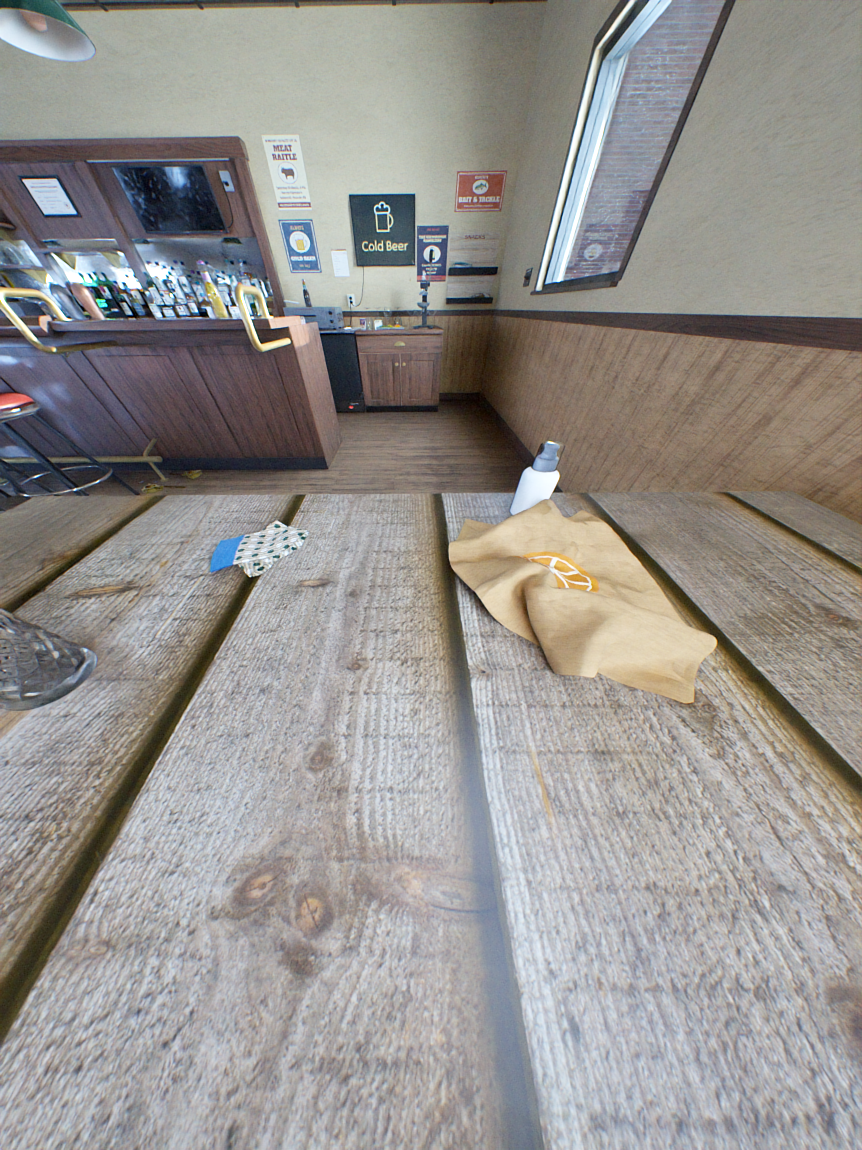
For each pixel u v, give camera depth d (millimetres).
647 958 150
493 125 2332
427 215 2702
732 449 851
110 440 2157
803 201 693
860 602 326
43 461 1552
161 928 159
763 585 347
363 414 3547
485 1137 118
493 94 2228
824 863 175
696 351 956
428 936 156
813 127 675
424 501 505
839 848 179
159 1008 140
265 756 219
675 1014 138
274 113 2292
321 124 2330
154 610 327
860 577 356
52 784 207
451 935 156
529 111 2264
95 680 265
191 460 2284
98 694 256
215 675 268
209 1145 117
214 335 1647
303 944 154
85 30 2040
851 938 154
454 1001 141
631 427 1241
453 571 370
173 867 176
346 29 2037
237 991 144
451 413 3547
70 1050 133
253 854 180
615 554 369
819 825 187
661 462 1093
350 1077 127
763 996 141
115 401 1932
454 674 267
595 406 1482
